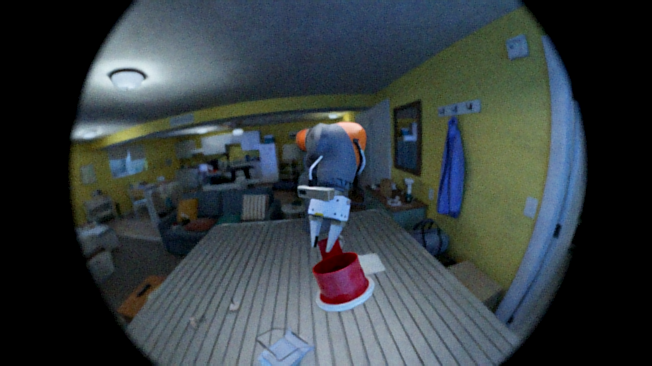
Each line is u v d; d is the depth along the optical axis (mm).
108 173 2870
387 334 439
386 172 2867
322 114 5110
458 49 977
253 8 667
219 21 698
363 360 361
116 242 1789
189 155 6140
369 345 410
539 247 521
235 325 477
